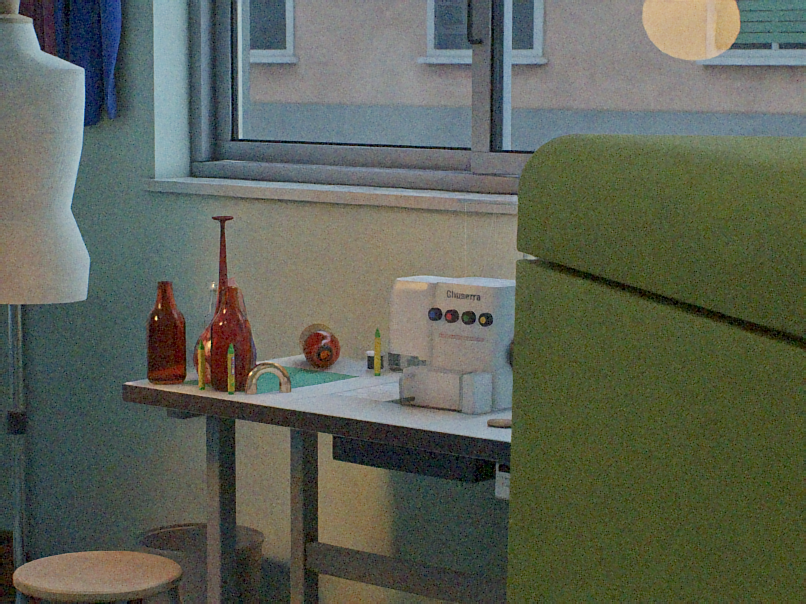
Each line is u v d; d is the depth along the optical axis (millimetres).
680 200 1821
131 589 3649
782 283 1608
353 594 4655
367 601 4629
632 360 1929
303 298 4672
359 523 4623
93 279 5129
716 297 1735
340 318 4604
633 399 1927
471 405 3715
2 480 5302
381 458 3866
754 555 1663
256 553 4556
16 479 4619
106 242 5085
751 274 1665
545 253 2178
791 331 1594
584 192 2061
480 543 4402
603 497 2009
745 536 1680
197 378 4119
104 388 5139
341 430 3692
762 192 1673
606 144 2107
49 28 5035
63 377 5237
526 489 2248
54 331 5244
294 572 4398
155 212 4962
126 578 3719
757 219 1659
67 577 3725
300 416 3755
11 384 4596
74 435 5230
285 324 4716
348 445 3918
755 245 1657
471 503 4408
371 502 4594
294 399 3869
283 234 4694
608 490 1995
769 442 1634
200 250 4874
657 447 1869
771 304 1628
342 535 4660
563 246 2121
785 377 1604
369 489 4594
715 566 1741
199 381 3969
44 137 4424
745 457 1679
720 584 1731
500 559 4370
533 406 2222
